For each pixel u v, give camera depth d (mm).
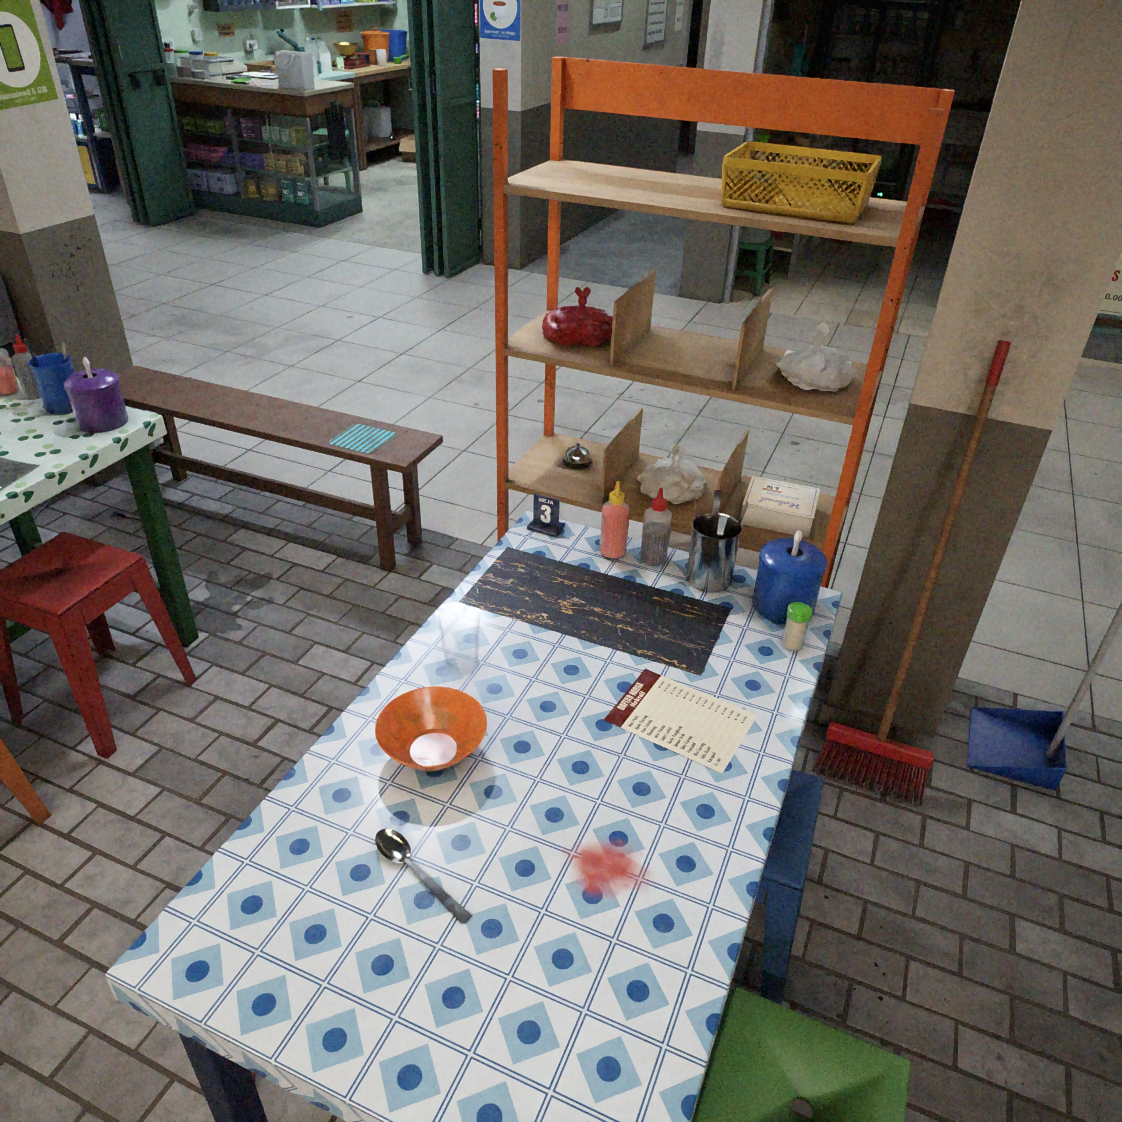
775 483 2386
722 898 1189
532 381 4387
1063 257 1757
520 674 1539
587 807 1306
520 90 5265
